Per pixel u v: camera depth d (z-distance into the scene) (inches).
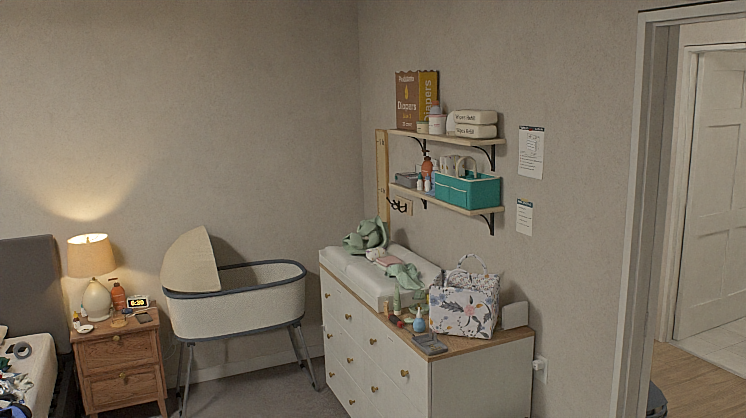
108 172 126.05
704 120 143.80
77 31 118.06
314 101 142.22
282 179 142.80
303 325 153.00
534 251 88.49
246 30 132.20
